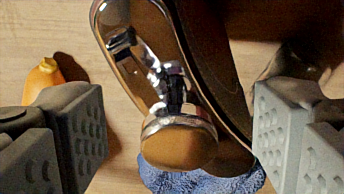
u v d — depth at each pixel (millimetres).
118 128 284
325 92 255
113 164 320
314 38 220
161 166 105
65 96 59
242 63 237
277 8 206
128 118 275
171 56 95
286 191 54
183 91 104
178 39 93
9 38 221
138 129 285
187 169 107
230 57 171
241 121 130
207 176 286
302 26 214
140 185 345
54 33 219
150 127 96
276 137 55
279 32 218
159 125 94
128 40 87
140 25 88
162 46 93
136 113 271
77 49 228
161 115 96
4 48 226
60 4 204
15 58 233
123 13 86
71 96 60
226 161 129
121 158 313
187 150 100
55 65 221
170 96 105
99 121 71
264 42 224
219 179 275
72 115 54
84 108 61
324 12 206
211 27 171
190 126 93
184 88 103
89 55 232
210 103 111
